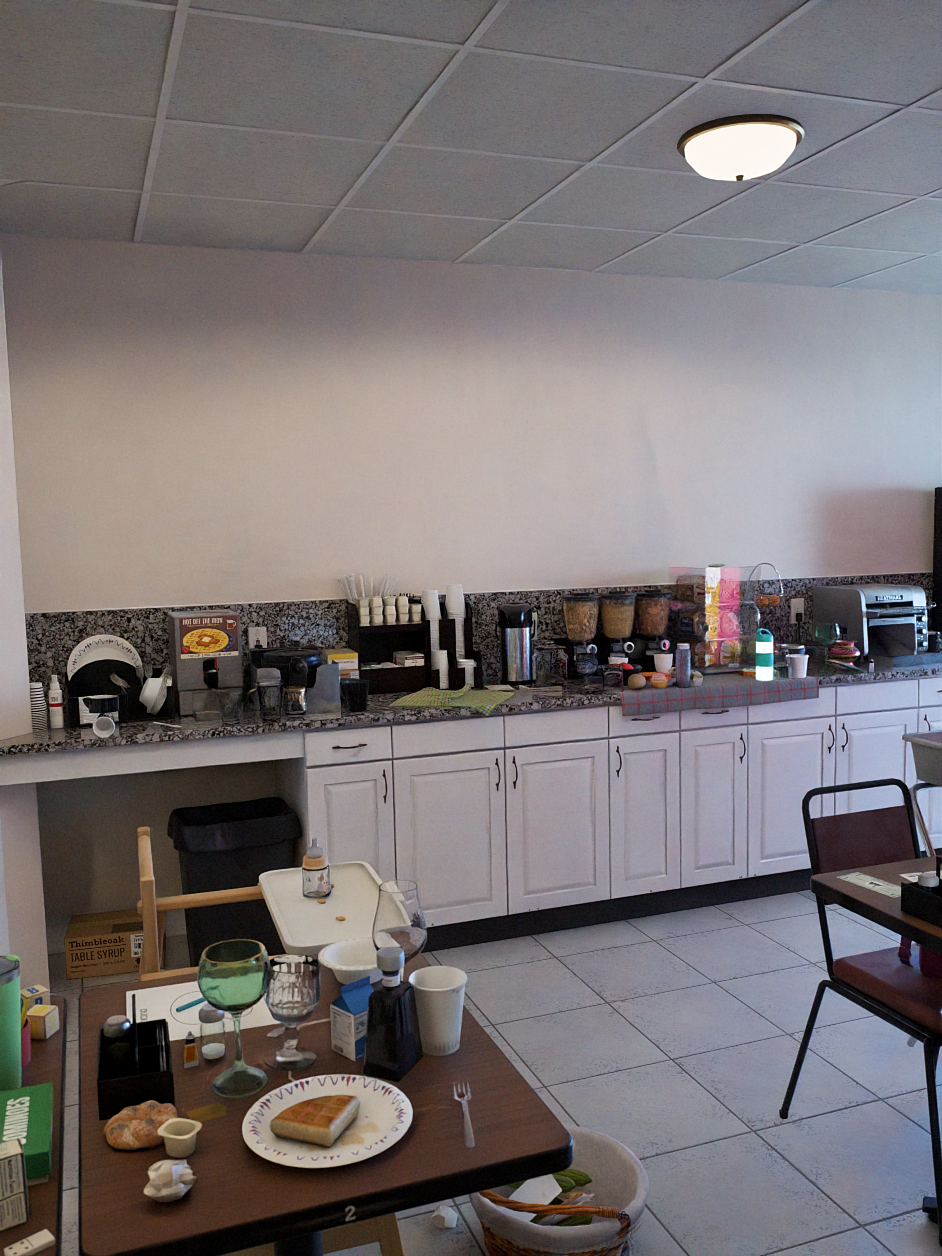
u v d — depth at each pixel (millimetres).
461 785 3818
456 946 3949
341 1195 1285
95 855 4018
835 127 2905
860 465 5040
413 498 4314
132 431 3928
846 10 2239
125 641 3874
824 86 2630
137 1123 1399
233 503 4074
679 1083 2954
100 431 3891
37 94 2565
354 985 1635
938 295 5106
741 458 4817
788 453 4899
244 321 4028
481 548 4432
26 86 2518
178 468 3995
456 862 3838
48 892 3972
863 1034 3210
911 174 3319
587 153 3063
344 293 4146
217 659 3678
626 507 4643
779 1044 3161
